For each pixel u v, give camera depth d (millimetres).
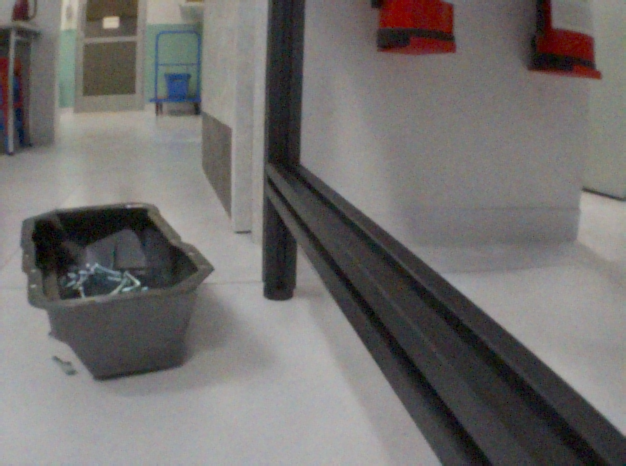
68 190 1676
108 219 935
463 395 214
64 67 6255
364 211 1135
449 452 224
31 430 487
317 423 548
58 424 506
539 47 1027
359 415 563
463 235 1201
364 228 453
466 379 218
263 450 500
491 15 1073
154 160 2335
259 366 662
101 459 462
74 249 912
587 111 1192
